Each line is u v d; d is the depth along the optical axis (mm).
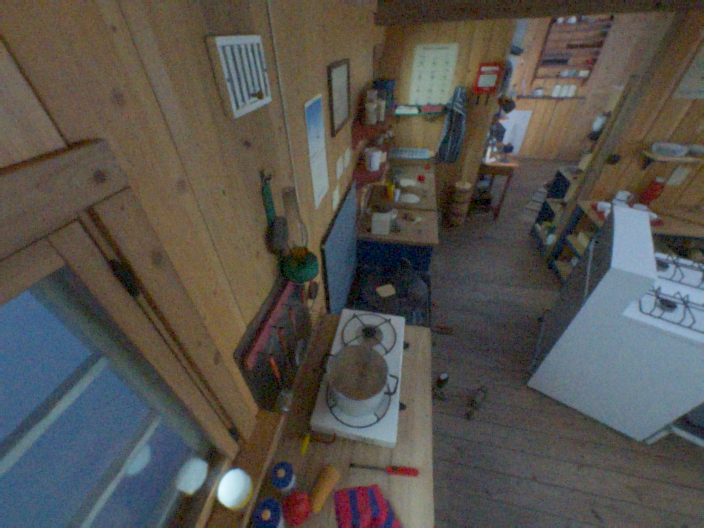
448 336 2429
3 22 263
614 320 1476
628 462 1693
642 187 2432
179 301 488
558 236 2857
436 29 2749
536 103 5026
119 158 377
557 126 5165
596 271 1563
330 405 1070
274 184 822
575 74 4613
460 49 2800
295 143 939
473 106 3070
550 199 3204
